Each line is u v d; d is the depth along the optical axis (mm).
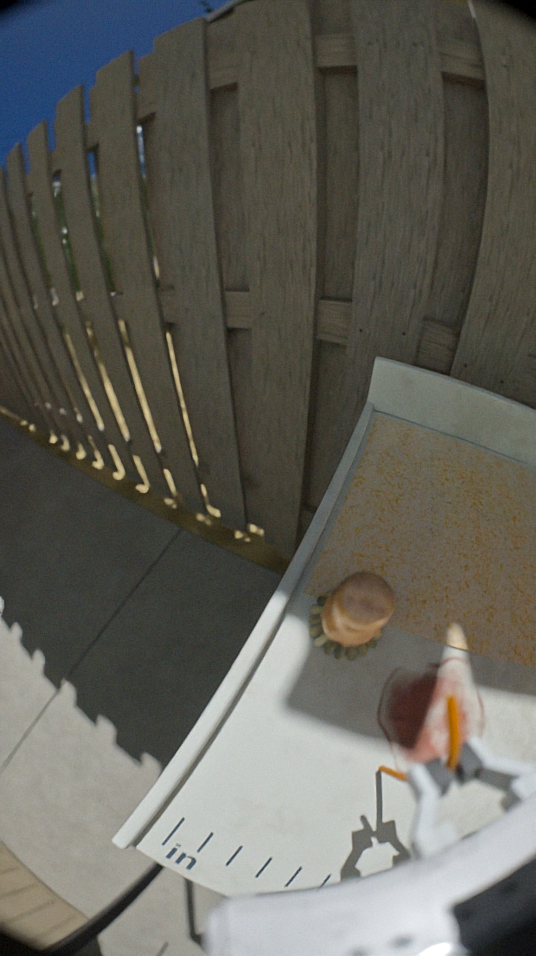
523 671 172
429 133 207
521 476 346
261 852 97
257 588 1187
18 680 813
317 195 374
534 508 303
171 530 1403
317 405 769
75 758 631
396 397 428
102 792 550
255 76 210
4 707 705
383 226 369
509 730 136
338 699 192
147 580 1214
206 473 1183
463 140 207
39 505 1526
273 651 226
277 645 230
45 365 1256
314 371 665
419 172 270
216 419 908
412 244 367
